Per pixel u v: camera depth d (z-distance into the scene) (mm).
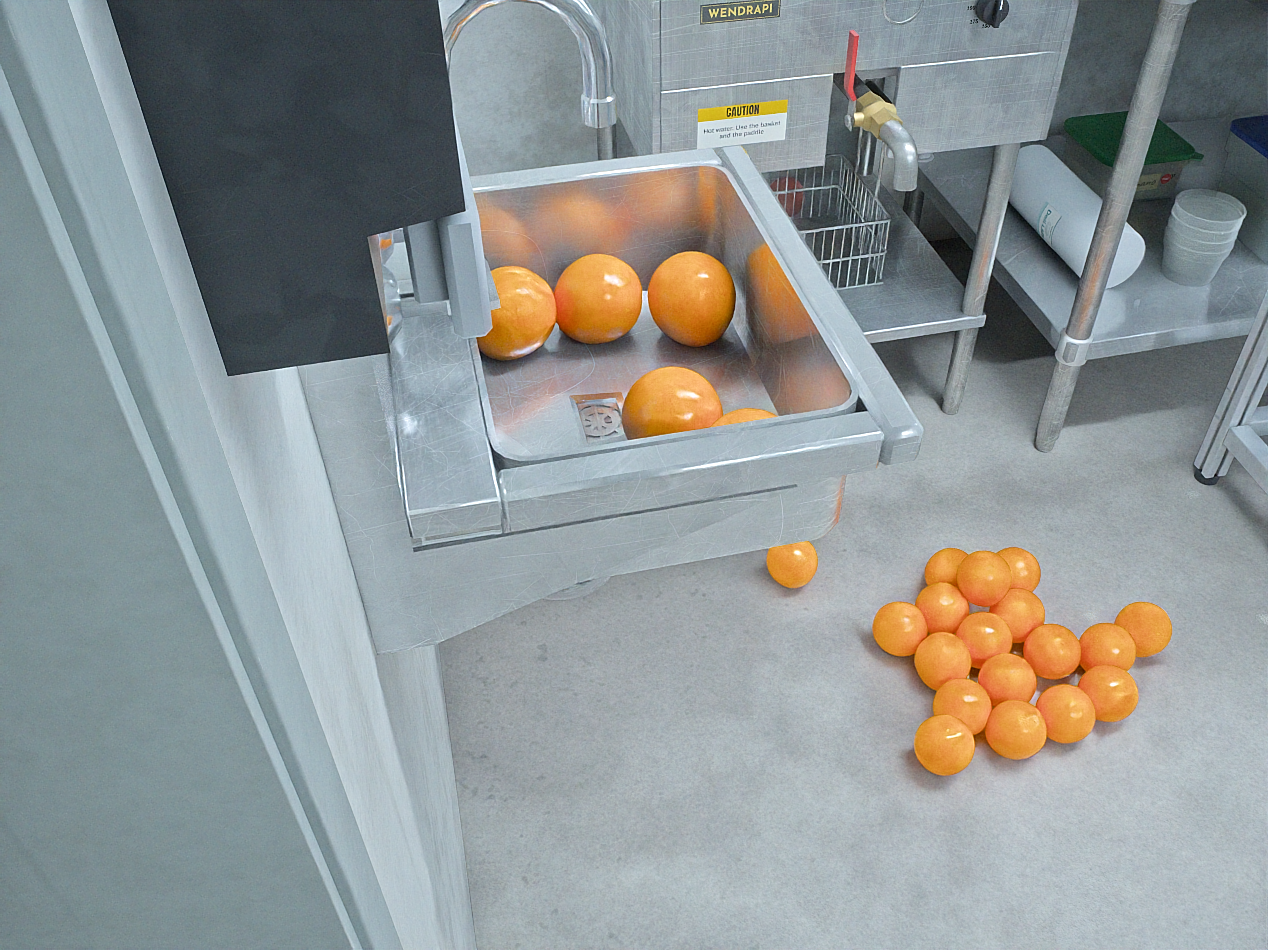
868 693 1642
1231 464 1993
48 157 230
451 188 385
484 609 778
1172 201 2182
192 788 364
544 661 1692
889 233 2150
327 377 622
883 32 1532
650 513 752
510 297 978
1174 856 1445
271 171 366
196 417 313
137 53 332
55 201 237
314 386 624
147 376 272
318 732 430
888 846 1463
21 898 383
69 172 235
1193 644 1698
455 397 786
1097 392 2146
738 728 1600
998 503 1928
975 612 1751
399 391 792
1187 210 2156
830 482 817
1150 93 1555
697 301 987
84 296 246
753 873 1438
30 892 382
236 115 352
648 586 1799
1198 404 2117
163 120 347
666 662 1688
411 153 373
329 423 643
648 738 1590
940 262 2073
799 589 1791
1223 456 1915
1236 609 1747
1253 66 2428
